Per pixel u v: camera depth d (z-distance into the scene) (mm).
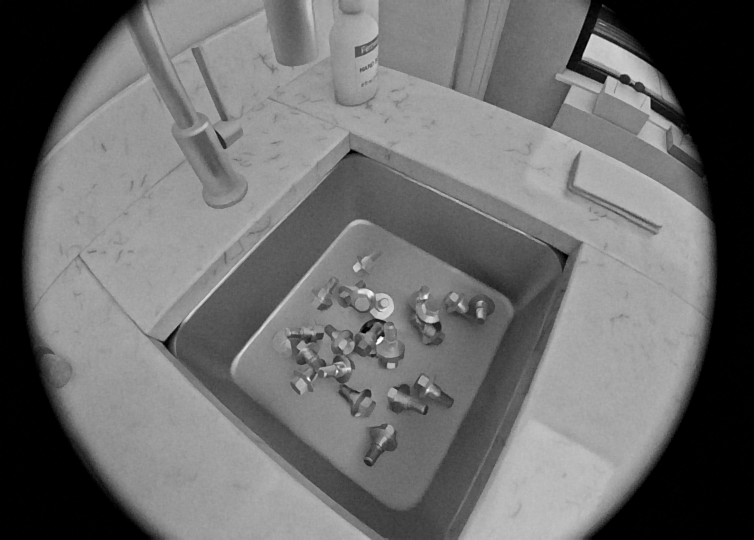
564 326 236
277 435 277
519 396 225
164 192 315
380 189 408
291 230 357
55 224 242
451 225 378
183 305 264
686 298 244
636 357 221
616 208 289
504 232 334
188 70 287
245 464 192
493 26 1130
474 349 386
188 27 269
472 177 318
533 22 1139
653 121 1091
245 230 290
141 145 285
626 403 204
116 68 233
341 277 440
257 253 323
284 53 114
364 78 353
